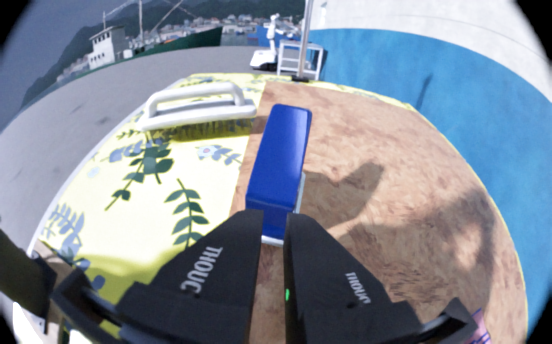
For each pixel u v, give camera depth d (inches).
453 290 4.80
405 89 39.90
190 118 9.99
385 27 43.14
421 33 27.40
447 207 8.57
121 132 12.01
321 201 8.41
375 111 18.31
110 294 4.31
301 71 22.86
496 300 3.25
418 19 26.29
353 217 7.85
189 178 8.96
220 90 10.08
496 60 9.15
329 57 116.98
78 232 5.62
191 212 7.54
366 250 6.67
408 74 37.40
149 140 11.23
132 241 6.11
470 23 11.04
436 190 9.65
